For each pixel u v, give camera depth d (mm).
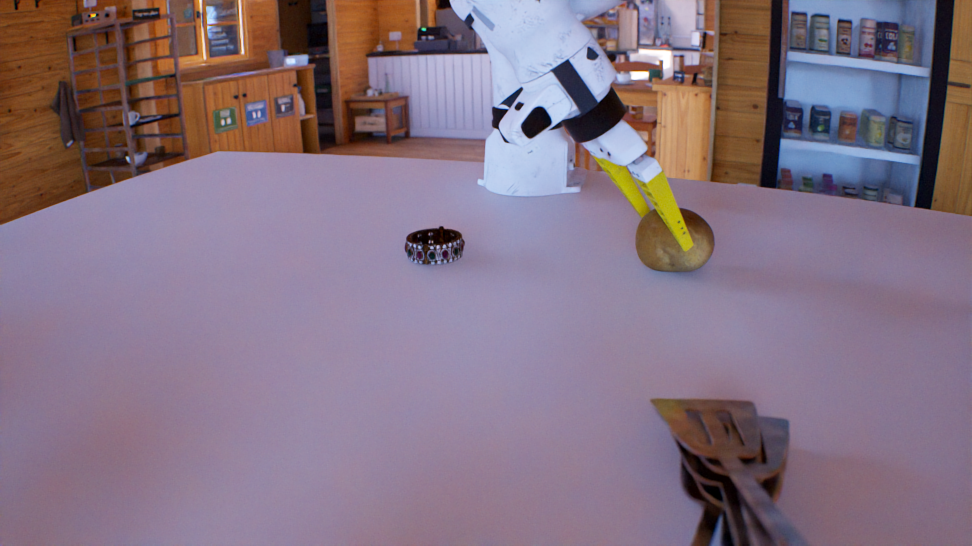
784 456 356
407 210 979
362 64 6584
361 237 861
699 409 417
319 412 469
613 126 619
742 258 754
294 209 1010
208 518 356
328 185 1158
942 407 433
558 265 744
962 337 537
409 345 568
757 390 480
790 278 691
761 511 268
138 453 413
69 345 569
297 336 588
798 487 370
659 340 565
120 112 3950
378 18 6701
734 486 339
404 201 1030
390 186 1130
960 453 379
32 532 325
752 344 550
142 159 3604
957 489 345
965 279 674
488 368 528
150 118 3723
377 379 514
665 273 714
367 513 367
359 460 415
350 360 544
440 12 7525
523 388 497
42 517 339
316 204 1034
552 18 559
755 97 2506
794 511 350
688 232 652
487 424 453
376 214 964
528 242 823
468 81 6293
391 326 605
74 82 3469
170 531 342
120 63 3204
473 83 6280
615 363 529
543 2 552
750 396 472
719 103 2578
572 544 341
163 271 762
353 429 449
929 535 313
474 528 355
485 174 1098
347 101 6373
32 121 3295
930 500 340
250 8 4934
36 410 456
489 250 798
